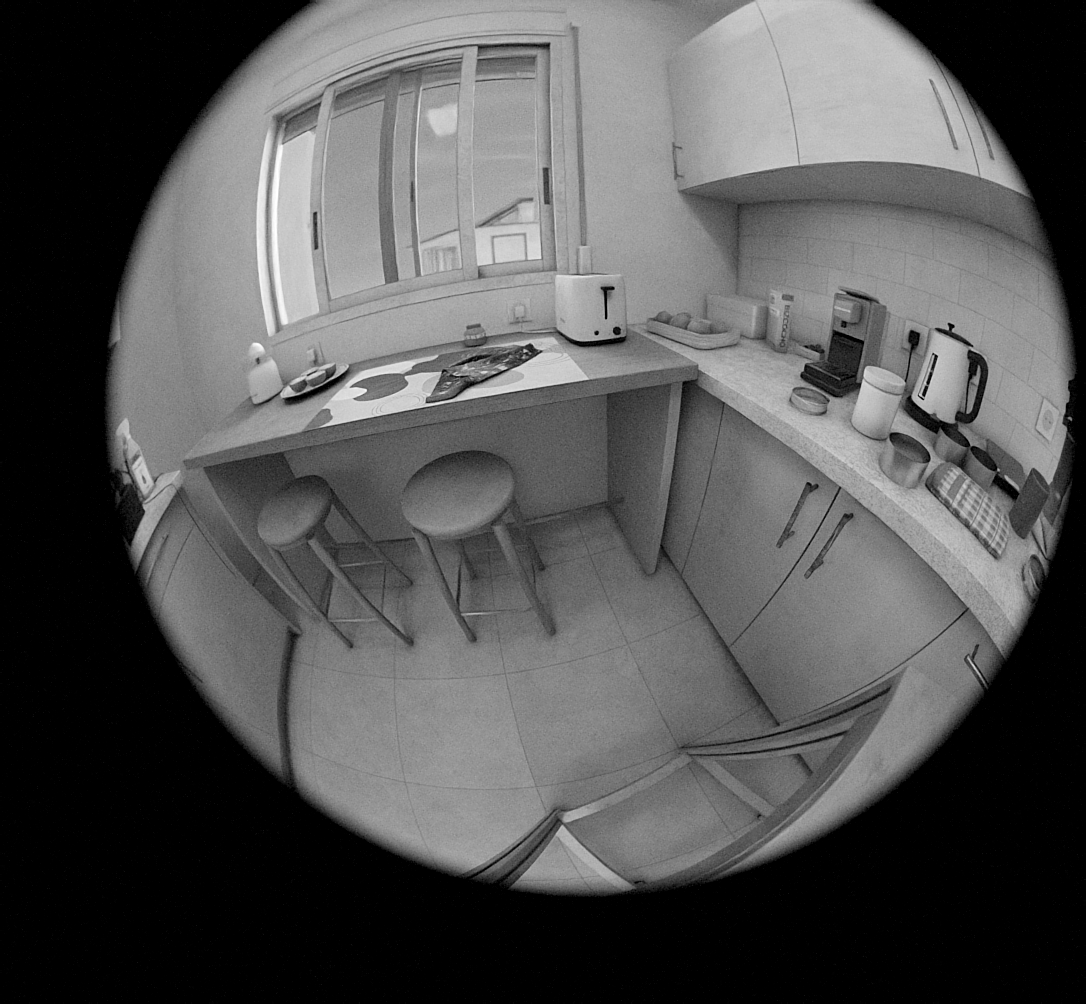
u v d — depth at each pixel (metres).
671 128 0.855
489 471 0.759
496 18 0.418
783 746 0.147
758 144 0.556
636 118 0.809
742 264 1.165
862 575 0.317
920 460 0.278
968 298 0.286
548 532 1.366
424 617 0.901
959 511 0.174
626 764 0.437
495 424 1.177
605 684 0.716
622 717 0.599
